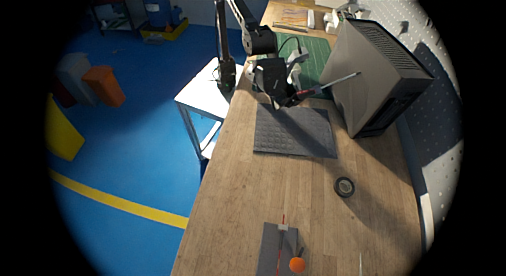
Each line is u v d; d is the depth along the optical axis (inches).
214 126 64.67
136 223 49.63
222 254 18.31
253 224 20.25
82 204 50.52
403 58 20.70
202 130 69.95
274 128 28.00
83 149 61.56
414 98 21.92
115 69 88.73
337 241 19.56
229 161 24.53
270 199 21.99
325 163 25.24
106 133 66.30
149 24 108.29
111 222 48.88
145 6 98.06
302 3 60.94
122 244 45.91
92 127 67.41
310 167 24.76
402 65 19.68
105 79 63.04
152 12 98.85
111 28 103.23
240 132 27.37
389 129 29.65
